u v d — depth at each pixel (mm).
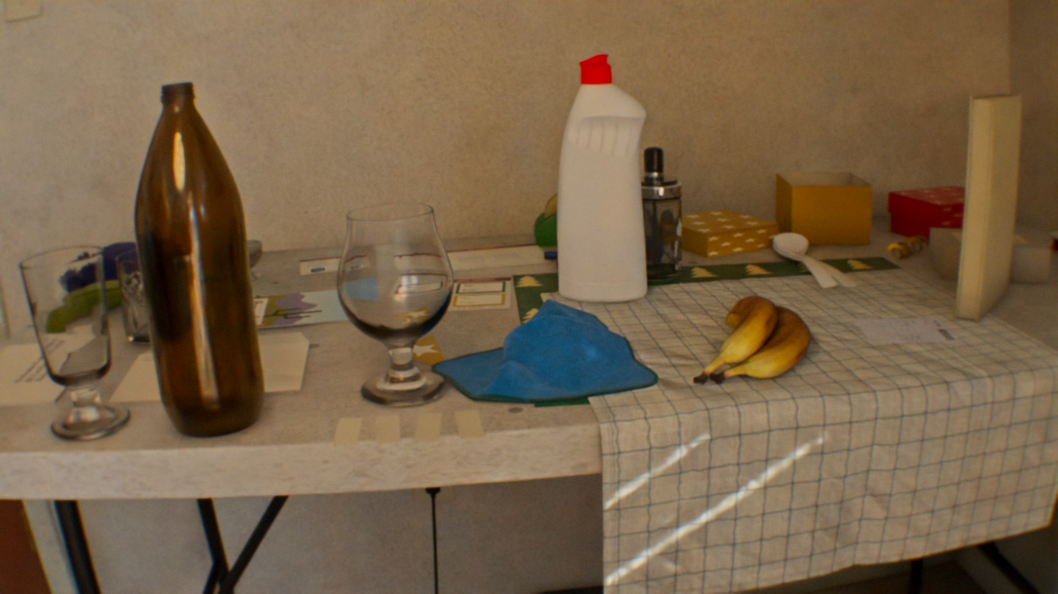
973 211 858
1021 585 1157
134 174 1296
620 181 968
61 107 1251
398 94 1316
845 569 1639
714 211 1327
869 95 1400
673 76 1357
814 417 720
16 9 1192
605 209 976
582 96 960
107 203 1302
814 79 1383
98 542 1452
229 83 1279
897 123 1418
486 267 1180
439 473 699
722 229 1207
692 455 712
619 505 715
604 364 801
